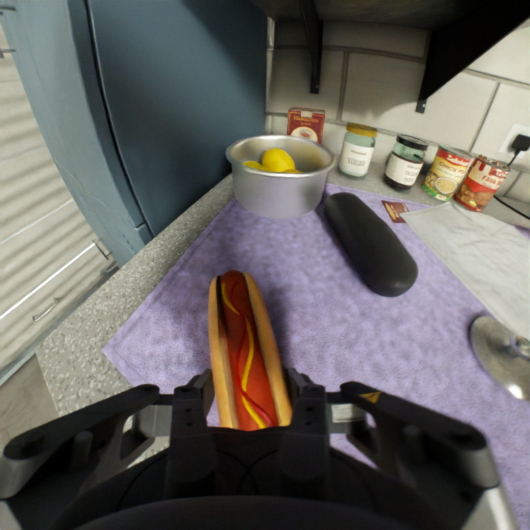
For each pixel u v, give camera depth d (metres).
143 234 0.213
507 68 0.172
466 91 0.241
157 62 0.168
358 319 0.120
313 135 0.335
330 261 0.179
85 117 0.128
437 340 0.086
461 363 0.066
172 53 0.181
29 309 0.456
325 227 0.227
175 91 0.207
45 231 0.560
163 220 0.242
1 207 0.387
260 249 0.199
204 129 0.284
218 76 0.276
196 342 0.109
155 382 0.078
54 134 0.266
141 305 0.131
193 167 0.282
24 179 0.464
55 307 0.580
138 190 0.193
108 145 0.148
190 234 0.223
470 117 0.258
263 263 0.182
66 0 0.068
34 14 0.097
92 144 0.147
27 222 0.485
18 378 0.327
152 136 0.195
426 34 0.233
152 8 0.132
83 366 0.076
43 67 0.145
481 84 0.216
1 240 0.385
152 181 0.211
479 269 0.127
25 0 0.094
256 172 0.203
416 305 0.117
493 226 0.176
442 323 0.096
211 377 0.075
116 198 0.181
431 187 0.277
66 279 0.651
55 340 0.084
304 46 0.380
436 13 0.164
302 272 0.170
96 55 0.108
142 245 0.226
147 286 0.153
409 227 0.212
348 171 0.347
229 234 0.219
